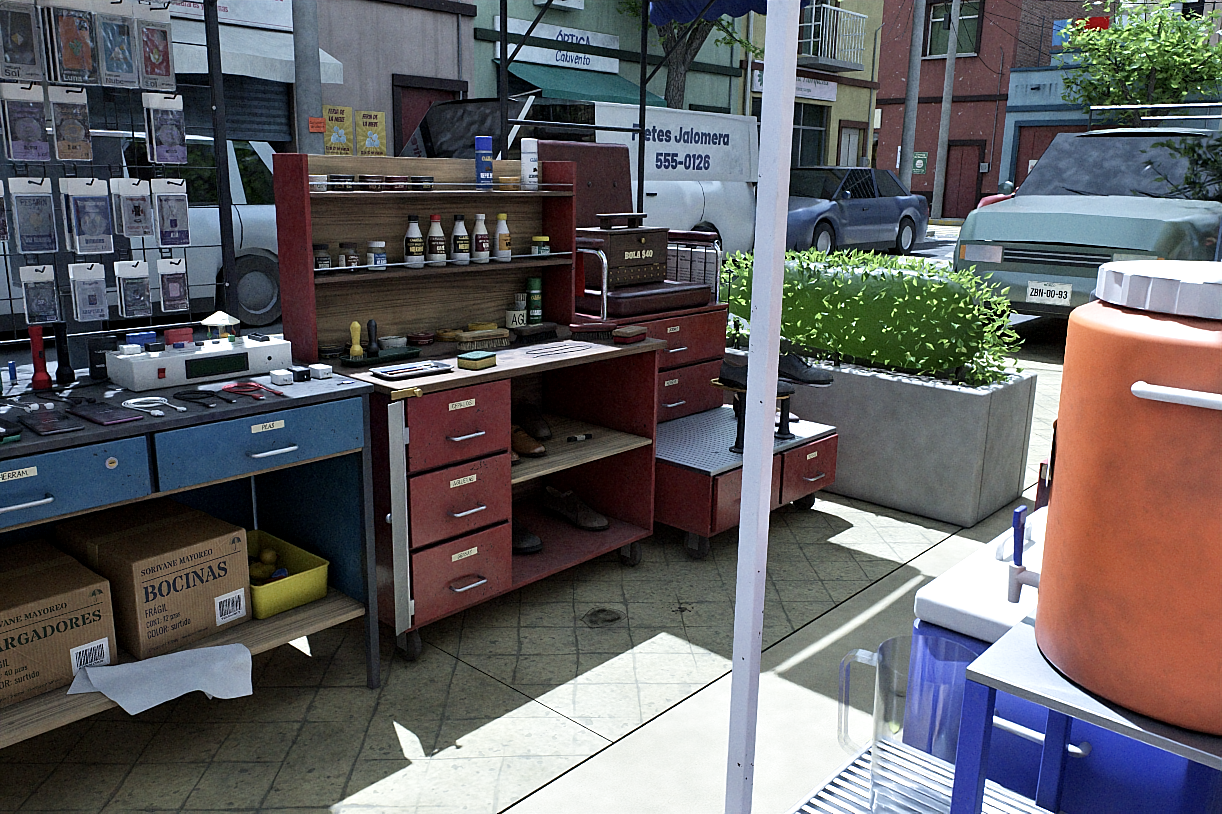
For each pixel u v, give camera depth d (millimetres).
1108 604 880
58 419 1857
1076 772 1263
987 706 951
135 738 2196
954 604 1345
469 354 2566
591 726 2278
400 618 2407
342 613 2344
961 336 3687
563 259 3201
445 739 2215
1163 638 846
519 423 3178
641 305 3509
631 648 2654
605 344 2938
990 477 3669
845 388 3854
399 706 2347
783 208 1002
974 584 1399
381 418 2389
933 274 3739
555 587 3033
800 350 4522
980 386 3597
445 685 2446
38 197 2156
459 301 3075
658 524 3593
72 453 1783
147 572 2073
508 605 2902
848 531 3559
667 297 3612
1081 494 900
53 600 1949
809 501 3737
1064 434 932
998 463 3708
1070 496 918
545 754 2165
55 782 2035
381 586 2514
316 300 2700
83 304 2268
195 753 2144
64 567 2089
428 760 2135
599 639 2702
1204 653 829
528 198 3216
